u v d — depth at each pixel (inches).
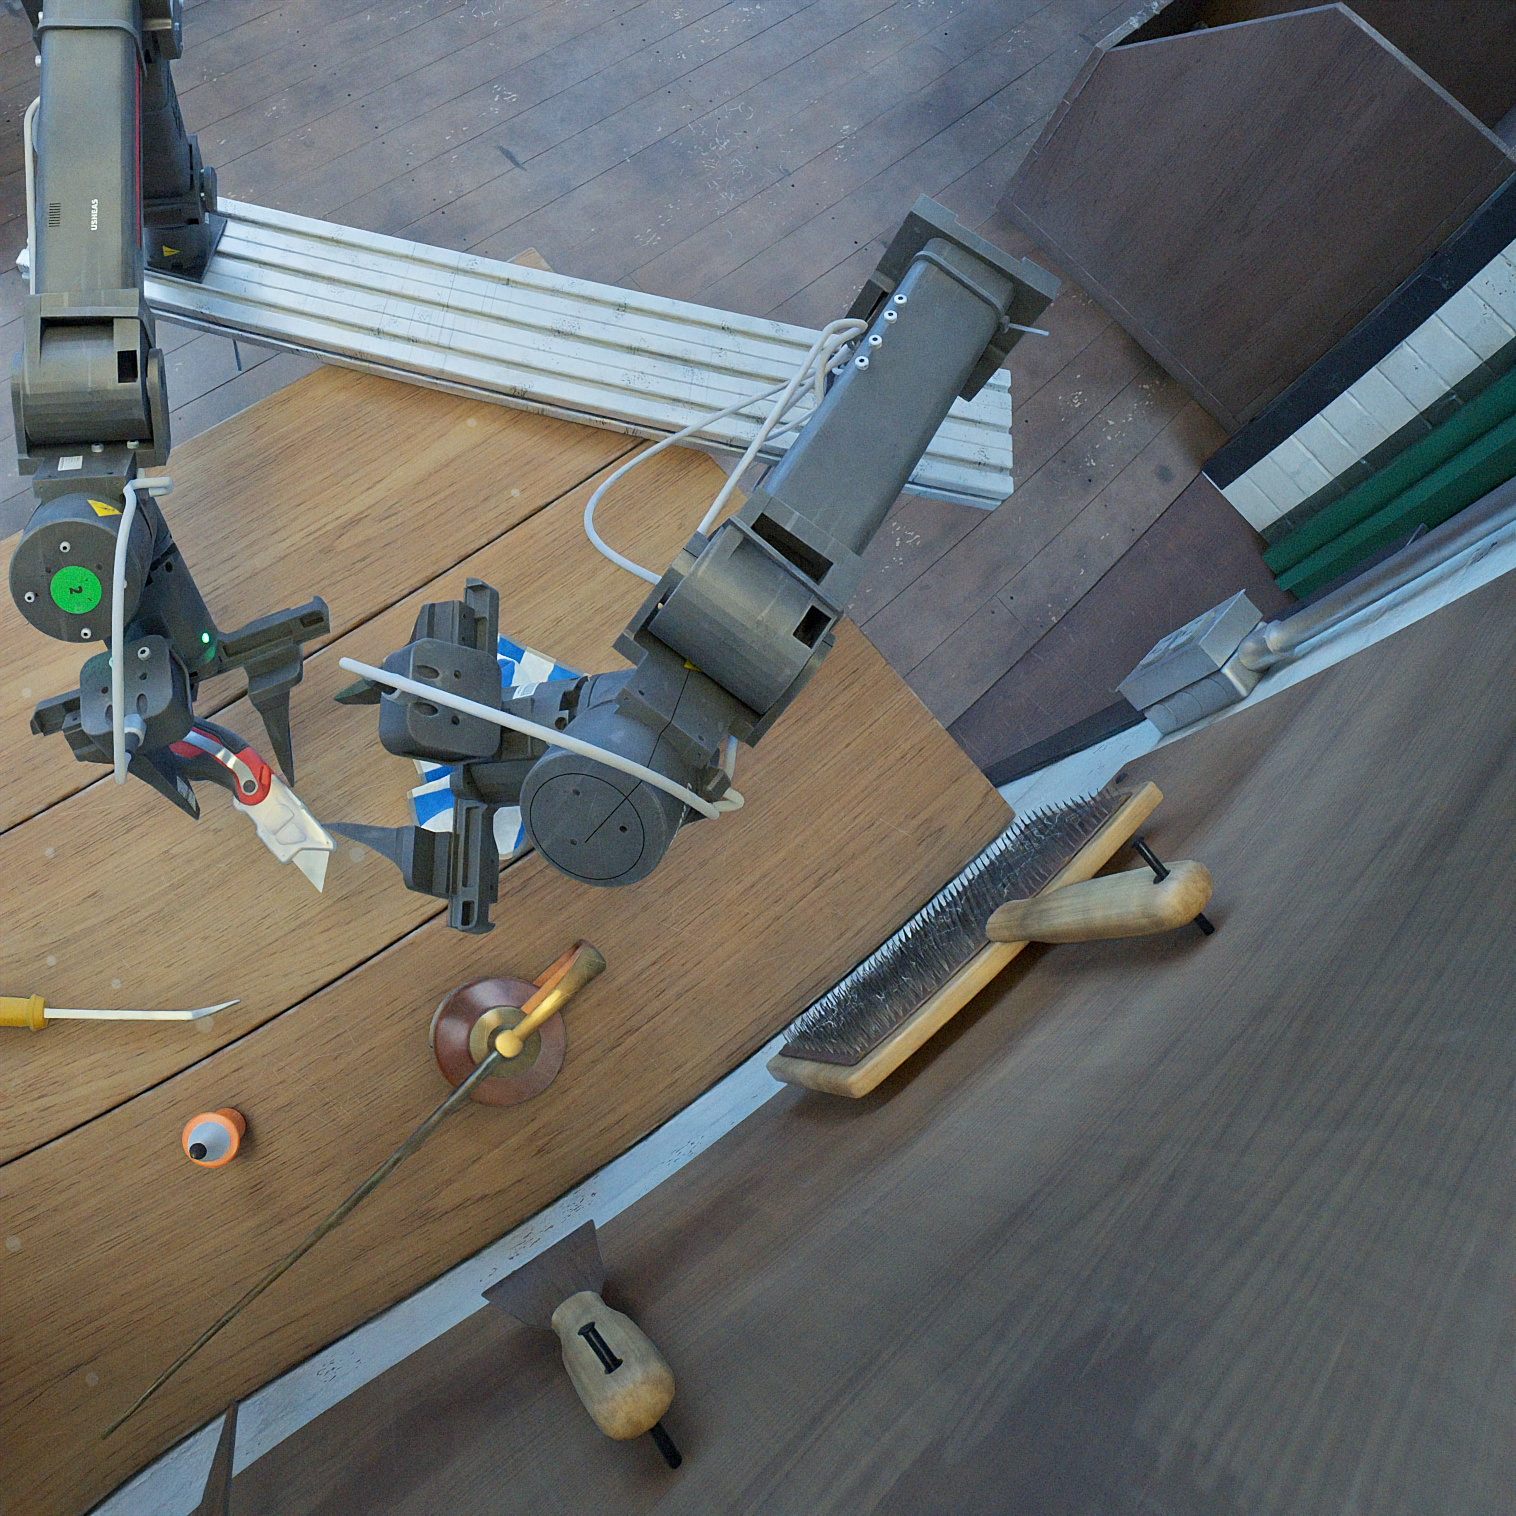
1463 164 54.41
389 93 95.33
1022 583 70.19
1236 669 24.61
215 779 24.95
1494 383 52.03
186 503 38.80
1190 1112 9.81
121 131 25.34
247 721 34.43
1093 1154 10.43
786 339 40.92
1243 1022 10.60
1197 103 69.33
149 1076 27.98
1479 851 9.80
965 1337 8.99
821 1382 9.77
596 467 39.68
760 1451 9.36
